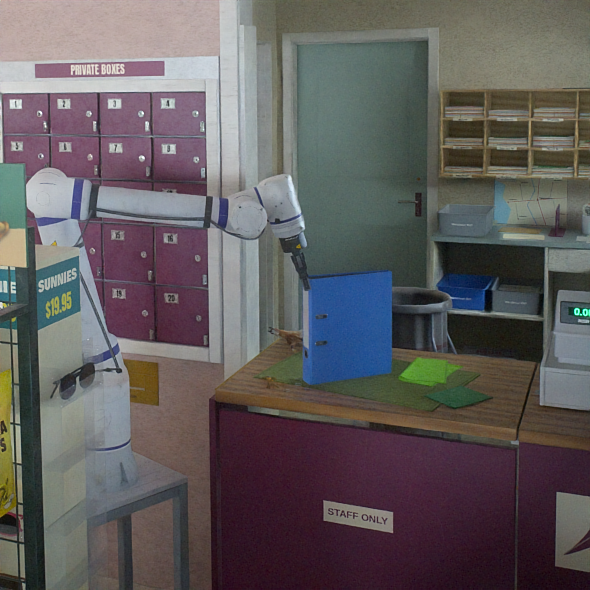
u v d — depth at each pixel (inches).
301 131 258.04
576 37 225.17
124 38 128.71
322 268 259.04
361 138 251.51
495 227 233.18
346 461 109.67
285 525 113.49
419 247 247.82
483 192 236.93
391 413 106.19
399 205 248.98
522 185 232.97
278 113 256.87
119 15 128.71
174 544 109.82
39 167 135.62
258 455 114.11
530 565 102.18
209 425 116.34
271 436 113.21
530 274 234.11
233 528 116.33
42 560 61.99
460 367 121.54
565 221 229.68
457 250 240.77
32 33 134.55
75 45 131.89
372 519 108.99
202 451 129.42
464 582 105.33
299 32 251.97
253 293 127.09
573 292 110.24
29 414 60.64
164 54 126.51
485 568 104.25
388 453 107.56
